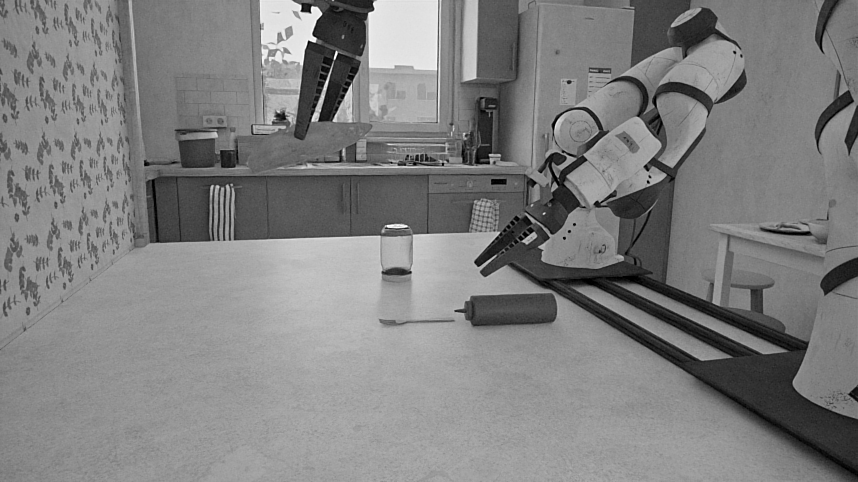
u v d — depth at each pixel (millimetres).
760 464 611
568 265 1390
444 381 806
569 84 3265
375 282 1329
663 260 3726
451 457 618
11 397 741
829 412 673
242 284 1298
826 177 714
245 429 671
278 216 3065
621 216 1097
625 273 1336
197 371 829
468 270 1455
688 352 924
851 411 661
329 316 1082
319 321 1053
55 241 1125
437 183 3252
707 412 725
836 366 678
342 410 719
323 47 739
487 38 3408
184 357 879
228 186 2929
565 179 1016
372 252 1657
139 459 607
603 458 619
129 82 1637
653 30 3417
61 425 673
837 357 678
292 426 679
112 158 1501
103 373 818
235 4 3354
